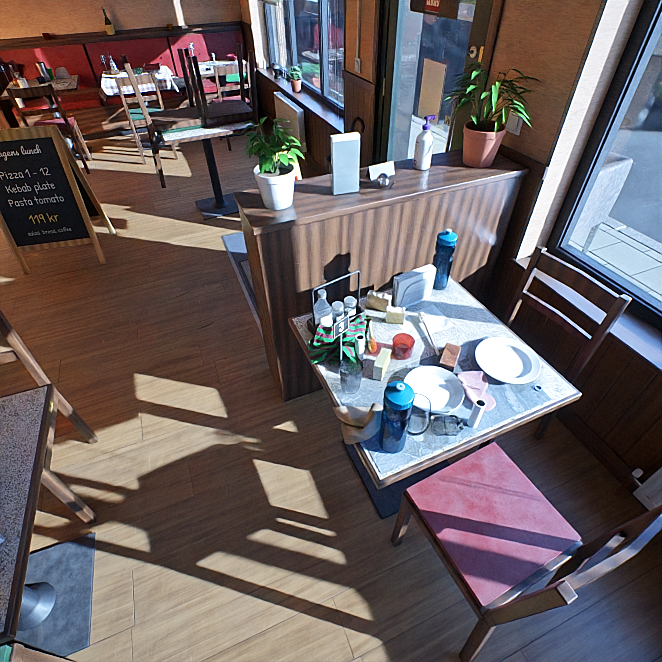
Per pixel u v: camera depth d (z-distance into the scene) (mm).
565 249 1919
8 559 912
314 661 1344
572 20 1421
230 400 2132
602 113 1569
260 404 2109
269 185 1418
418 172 1716
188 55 3078
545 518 1218
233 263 3062
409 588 1491
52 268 3070
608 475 1788
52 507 1739
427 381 1251
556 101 1561
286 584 1509
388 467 1052
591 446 1852
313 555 1579
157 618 1441
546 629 1393
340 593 1484
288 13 4248
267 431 1990
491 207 1794
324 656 1353
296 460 1874
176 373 2277
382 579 1514
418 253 1801
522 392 1218
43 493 1785
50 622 1427
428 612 1436
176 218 3605
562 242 1925
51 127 2609
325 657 1351
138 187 4100
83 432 1877
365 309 1514
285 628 1411
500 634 1386
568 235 1920
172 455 1906
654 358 1491
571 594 739
